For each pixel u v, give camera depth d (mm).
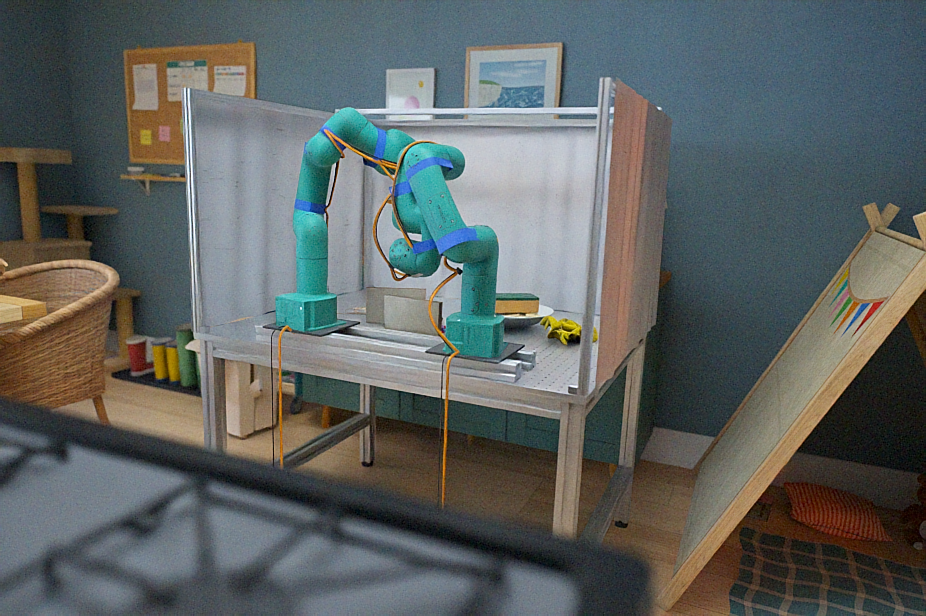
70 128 3921
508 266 2329
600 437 2455
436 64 2940
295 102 3273
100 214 3960
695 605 1852
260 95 3352
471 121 2274
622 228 1457
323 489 477
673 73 2551
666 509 2393
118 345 4049
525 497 2444
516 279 2333
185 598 345
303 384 2977
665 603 1810
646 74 2591
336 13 3102
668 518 2329
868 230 2291
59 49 3809
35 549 411
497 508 2355
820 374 1719
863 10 2274
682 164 2589
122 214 3885
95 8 3715
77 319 2222
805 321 2388
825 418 2525
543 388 1423
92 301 2243
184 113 1699
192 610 336
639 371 2142
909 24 2228
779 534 2249
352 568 403
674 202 2624
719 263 2591
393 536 441
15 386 2089
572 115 2732
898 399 2416
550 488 2523
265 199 2008
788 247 2484
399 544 432
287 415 3175
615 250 1437
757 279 2545
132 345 3615
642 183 1669
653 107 1663
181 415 3125
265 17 3266
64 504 466
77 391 2285
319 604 369
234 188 1890
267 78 3318
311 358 1652
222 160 1840
